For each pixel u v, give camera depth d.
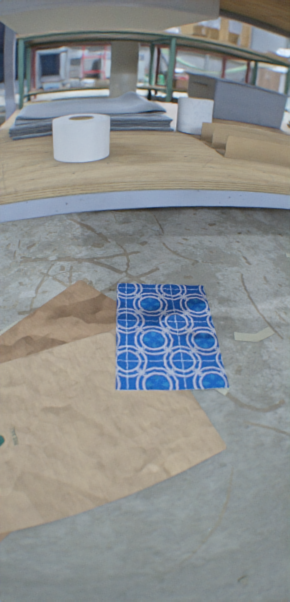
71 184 0.414
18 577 0.237
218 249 0.711
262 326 0.546
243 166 0.534
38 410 0.405
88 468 0.354
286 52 4.096
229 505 0.325
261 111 0.961
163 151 0.552
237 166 0.528
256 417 0.417
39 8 0.423
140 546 0.286
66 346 0.487
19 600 0.212
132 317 0.539
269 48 4.677
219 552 0.279
